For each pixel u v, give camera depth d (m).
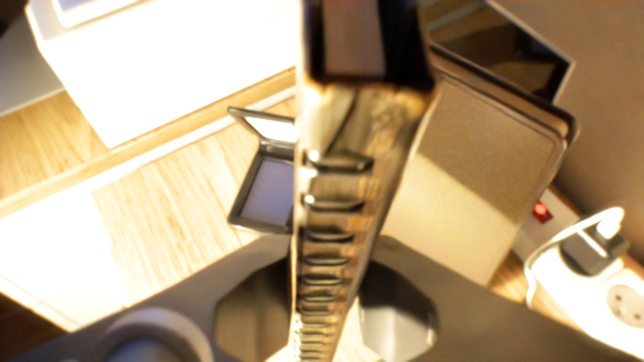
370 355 0.421
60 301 0.694
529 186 0.288
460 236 0.385
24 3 0.101
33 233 0.574
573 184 0.504
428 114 0.061
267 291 0.119
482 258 0.383
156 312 0.064
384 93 0.059
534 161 0.272
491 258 0.373
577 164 0.485
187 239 0.499
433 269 0.114
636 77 0.384
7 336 1.200
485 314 0.090
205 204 0.523
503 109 0.263
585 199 0.498
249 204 0.516
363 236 0.094
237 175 0.542
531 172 0.279
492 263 0.377
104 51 0.461
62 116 0.585
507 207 0.317
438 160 0.339
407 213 0.425
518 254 0.458
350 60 0.067
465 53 0.465
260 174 0.538
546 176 0.273
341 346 0.427
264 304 0.118
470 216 0.356
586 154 0.468
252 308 0.114
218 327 0.096
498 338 0.081
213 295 0.100
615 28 0.380
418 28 0.066
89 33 0.442
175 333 0.061
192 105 0.566
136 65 0.490
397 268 0.115
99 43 0.453
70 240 0.615
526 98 0.266
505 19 0.397
